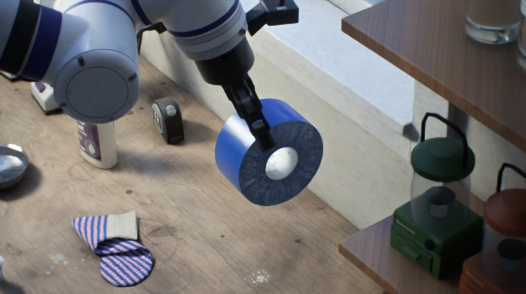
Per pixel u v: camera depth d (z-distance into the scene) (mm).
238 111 1684
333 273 1937
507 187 1669
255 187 1755
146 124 2260
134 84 1446
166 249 1992
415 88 1730
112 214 2063
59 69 1430
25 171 2139
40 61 1439
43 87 2285
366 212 1991
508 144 1633
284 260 1964
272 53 2011
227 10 1590
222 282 1928
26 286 1930
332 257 1966
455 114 1701
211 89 2267
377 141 1888
